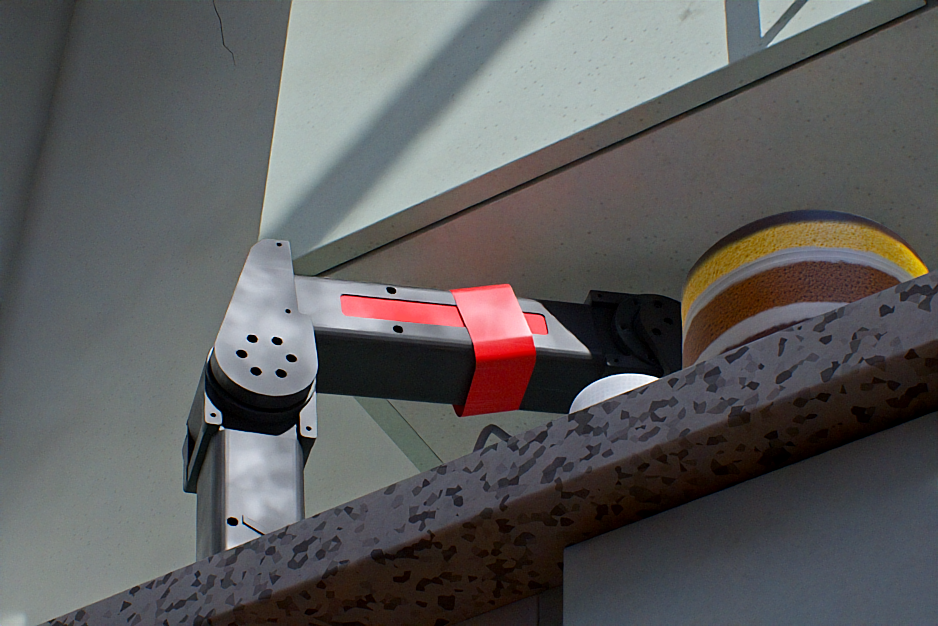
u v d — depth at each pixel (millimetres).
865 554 688
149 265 2176
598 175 1421
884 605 673
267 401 1275
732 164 1412
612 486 745
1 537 2023
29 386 2153
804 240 791
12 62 2447
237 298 1314
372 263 1475
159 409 2019
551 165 1419
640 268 1470
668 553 731
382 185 1477
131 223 2241
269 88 2264
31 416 2119
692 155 1408
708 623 704
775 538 711
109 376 2093
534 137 1422
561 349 1384
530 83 1461
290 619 795
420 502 777
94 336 2148
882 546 687
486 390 1385
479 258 1469
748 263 793
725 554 718
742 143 1400
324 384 1367
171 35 2438
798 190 1424
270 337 1301
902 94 1372
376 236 1462
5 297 2279
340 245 1469
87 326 2166
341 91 1575
